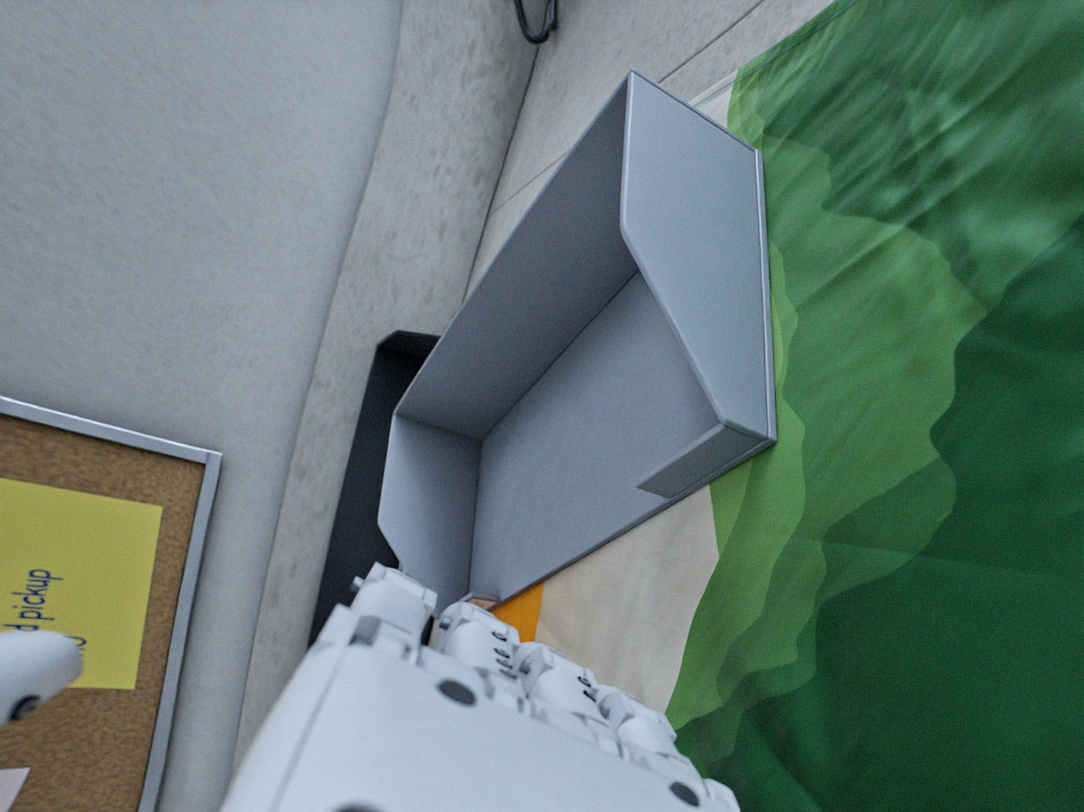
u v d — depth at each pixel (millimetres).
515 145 564
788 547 211
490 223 570
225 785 557
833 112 231
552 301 333
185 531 502
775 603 212
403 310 558
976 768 152
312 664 91
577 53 483
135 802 512
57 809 491
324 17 509
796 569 207
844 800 179
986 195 174
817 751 188
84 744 490
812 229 229
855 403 200
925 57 200
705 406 253
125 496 477
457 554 426
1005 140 172
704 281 218
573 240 297
